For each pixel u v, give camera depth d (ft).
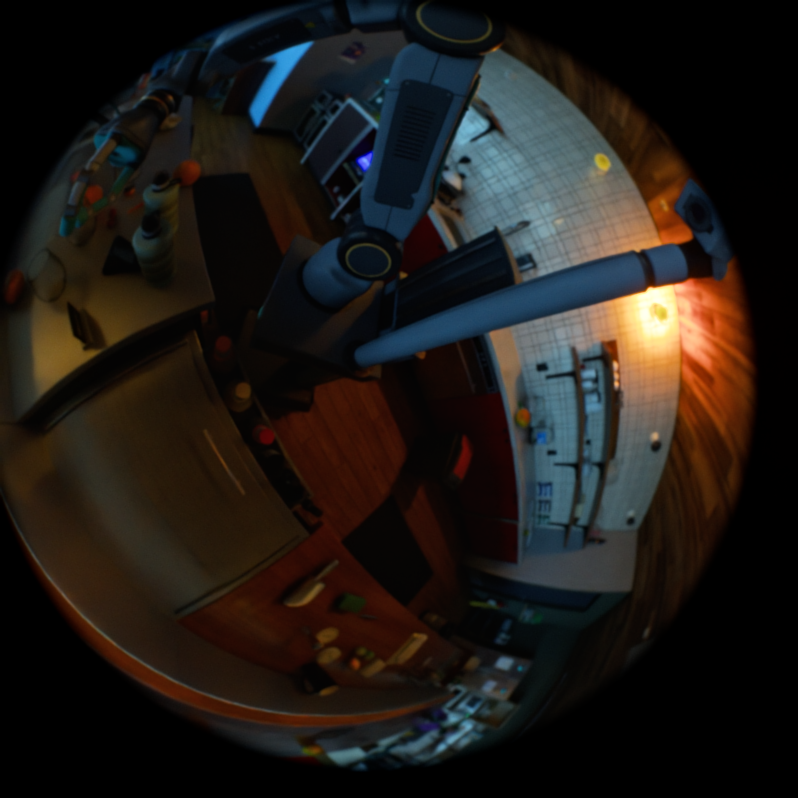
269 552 1.323
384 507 5.346
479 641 6.158
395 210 0.830
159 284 0.846
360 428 5.262
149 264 0.653
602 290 0.445
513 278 0.985
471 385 4.817
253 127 3.561
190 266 1.010
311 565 1.536
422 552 6.065
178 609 0.649
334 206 5.464
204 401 1.262
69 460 0.434
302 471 4.208
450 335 1.013
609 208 1.895
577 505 4.753
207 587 0.913
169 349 1.108
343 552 1.759
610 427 3.379
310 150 4.498
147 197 0.483
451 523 7.254
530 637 4.536
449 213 4.385
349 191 5.674
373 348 1.428
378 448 5.517
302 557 1.509
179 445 1.098
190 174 0.780
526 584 4.920
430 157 0.546
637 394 3.050
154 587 0.605
